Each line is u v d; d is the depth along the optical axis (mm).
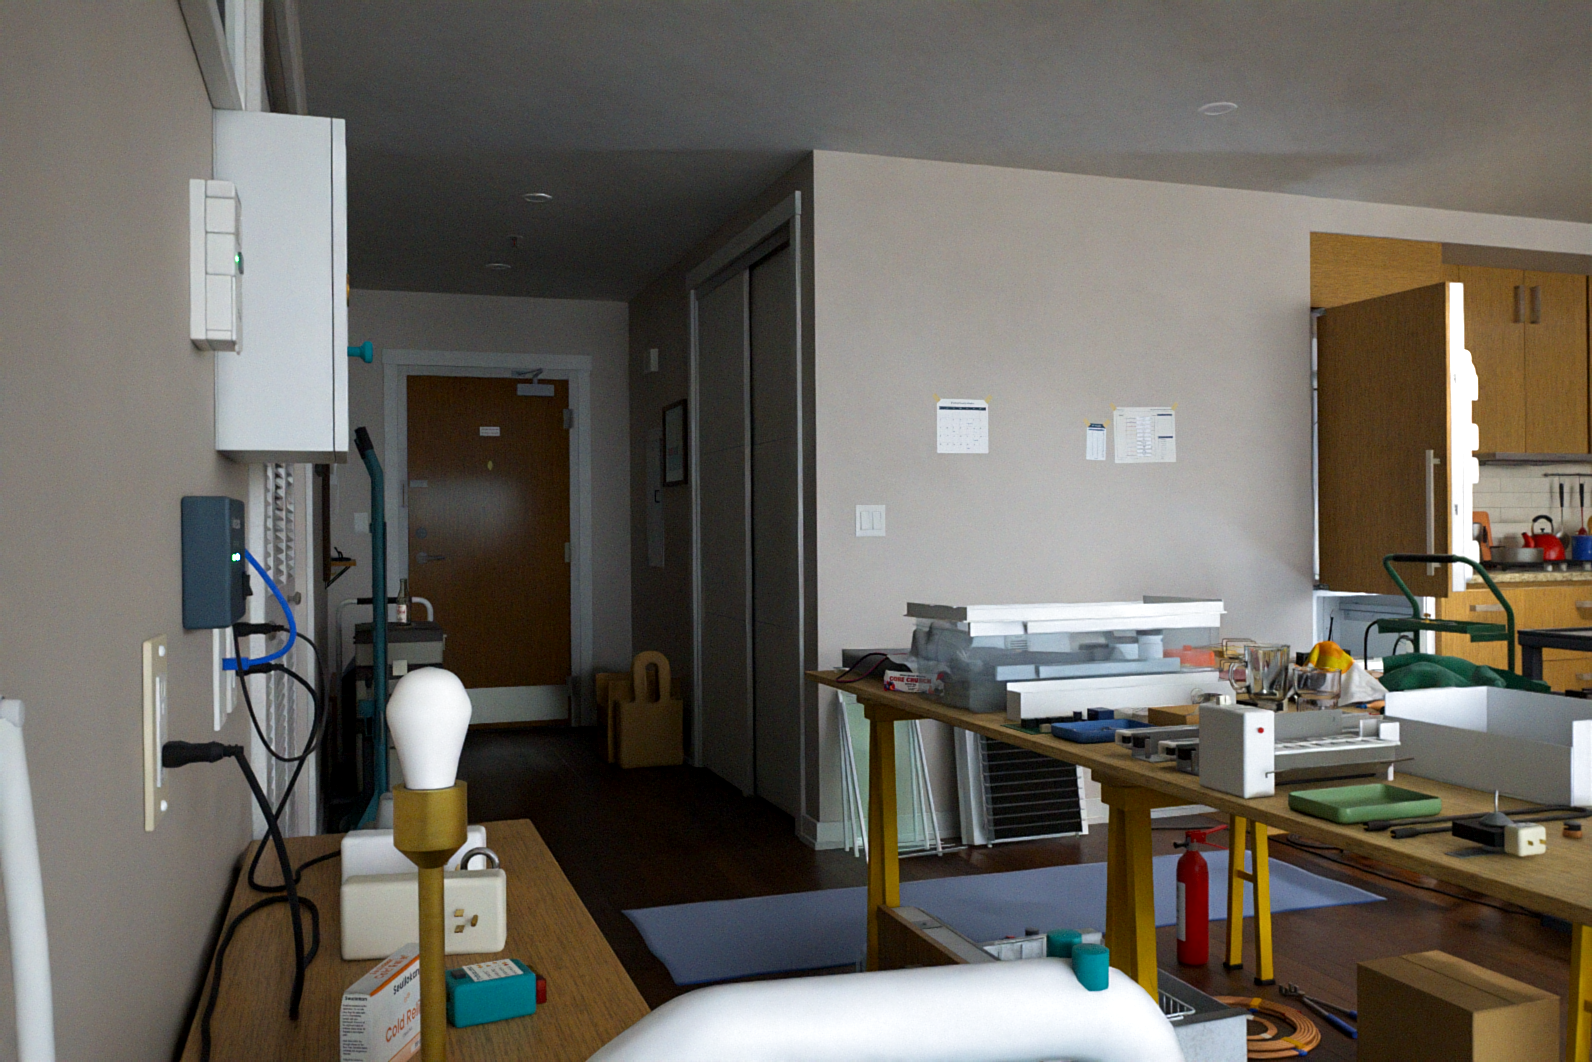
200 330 1035
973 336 4879
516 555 7534
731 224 5674
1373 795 1606
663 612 6973
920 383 4808
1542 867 1285
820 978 393
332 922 1142
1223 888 4096
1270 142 4627
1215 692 2416
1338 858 4455
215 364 1218
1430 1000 2496
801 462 4815
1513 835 1310
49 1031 272
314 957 1048
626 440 7756
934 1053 390
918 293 4805
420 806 708
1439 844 1383
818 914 3863
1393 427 5009
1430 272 5631
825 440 4686
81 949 596
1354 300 5497
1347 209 5460
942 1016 391
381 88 3983
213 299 1038
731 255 5599
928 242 4818
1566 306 6341
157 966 826
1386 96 4134
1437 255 5644
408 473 7338
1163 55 3763
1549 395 6304
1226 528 5249
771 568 5366
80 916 595
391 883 1042
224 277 1040
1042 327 4974
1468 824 1353
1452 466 4773
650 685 6476
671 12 3421
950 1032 391
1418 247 5610
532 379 7563
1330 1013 3039
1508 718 1839
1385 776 1737
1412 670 2517
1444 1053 2465
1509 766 1616
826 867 4409
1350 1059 2775
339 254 1254
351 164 4801
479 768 6314
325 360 1250
